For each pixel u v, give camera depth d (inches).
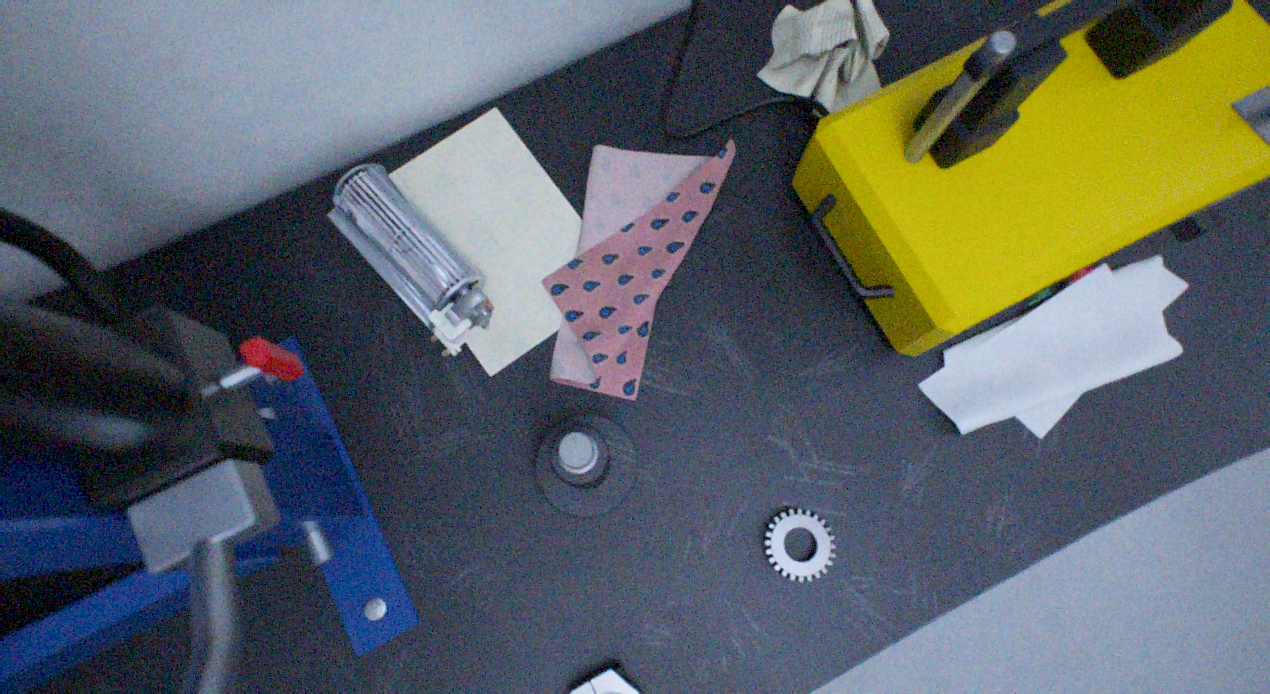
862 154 24.70
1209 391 28.03
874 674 58.91
